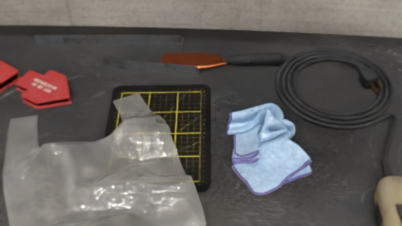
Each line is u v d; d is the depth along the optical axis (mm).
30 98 938
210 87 964
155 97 946
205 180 813
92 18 1136
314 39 1056
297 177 803
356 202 777
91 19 1138
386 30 1082
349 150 849
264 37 1064
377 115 892
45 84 963
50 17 1144
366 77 934
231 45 1049
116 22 1138
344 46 1038
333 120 886
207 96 944
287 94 934
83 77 996
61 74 981
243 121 880
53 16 1141
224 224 759
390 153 841
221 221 763
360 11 1057
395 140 860
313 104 925
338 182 805
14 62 1036
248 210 775
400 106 916
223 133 884
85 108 936
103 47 1058
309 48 1036
